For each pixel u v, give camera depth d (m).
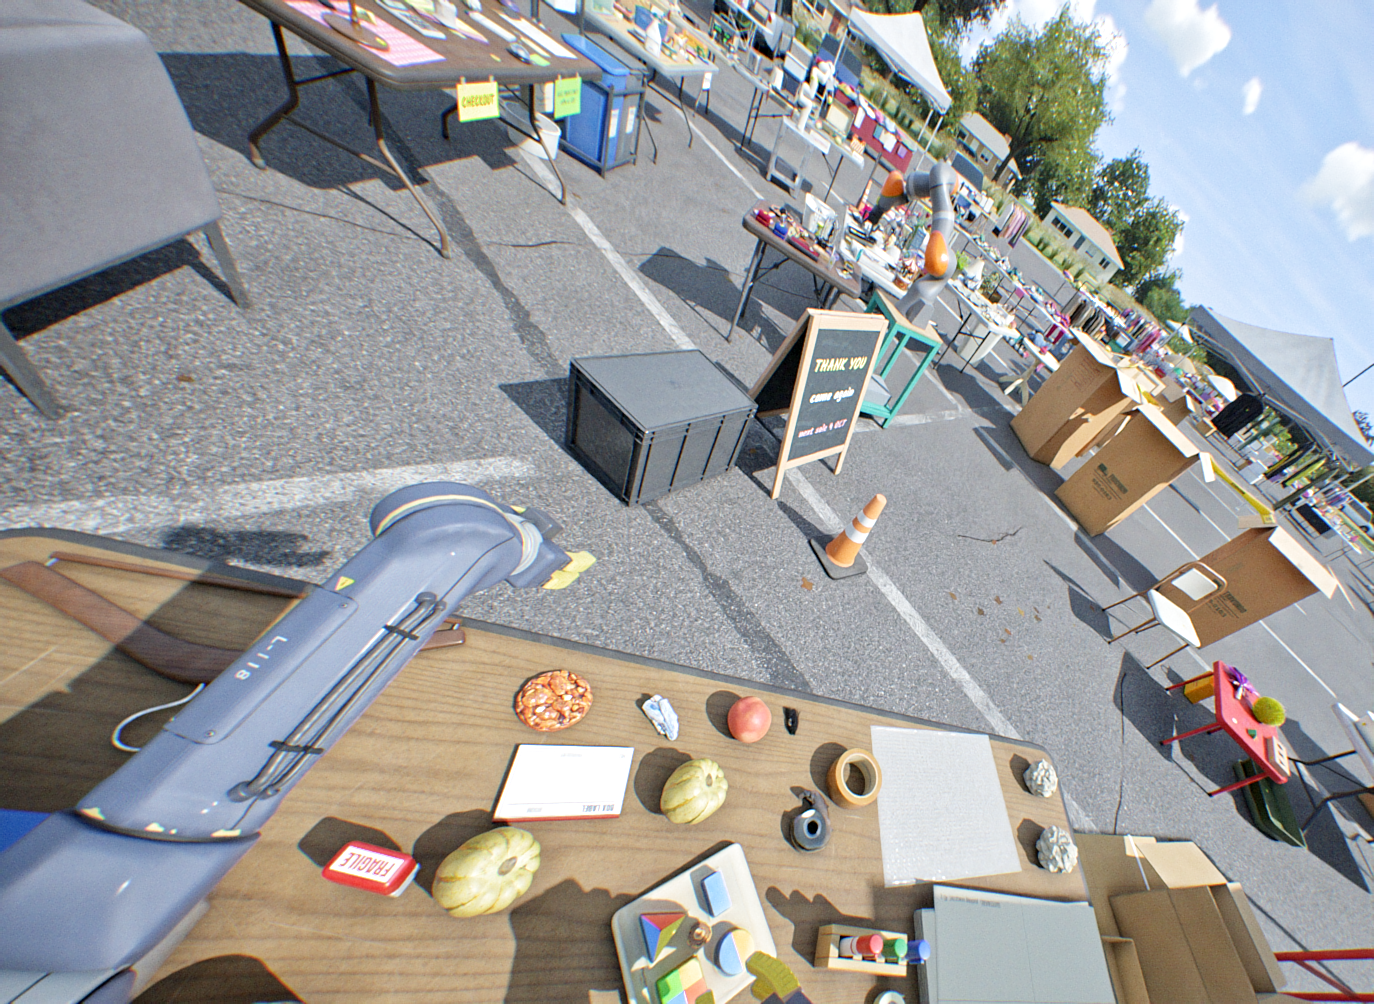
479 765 0.636
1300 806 3.501
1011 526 3.699
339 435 1.453
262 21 2.442
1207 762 3.144
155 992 0.426
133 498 1.123
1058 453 5.015
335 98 2.390
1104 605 3.756
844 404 2.406
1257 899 2.548
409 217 2.171
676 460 1.894
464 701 0.668
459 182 2.527
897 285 3.376
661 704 0.780
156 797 0.270
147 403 1.245
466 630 0.720
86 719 0.491
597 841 0.655
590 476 1.859
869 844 0.858
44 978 0.235
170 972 0.435
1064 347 11.549
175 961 0.439
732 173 5.302
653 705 0.781
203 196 1.298
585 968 0.577
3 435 1.070
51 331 1.227
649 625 1.625
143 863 0.260
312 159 2.064
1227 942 1.192
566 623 1.482
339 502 1.347
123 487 1.125
